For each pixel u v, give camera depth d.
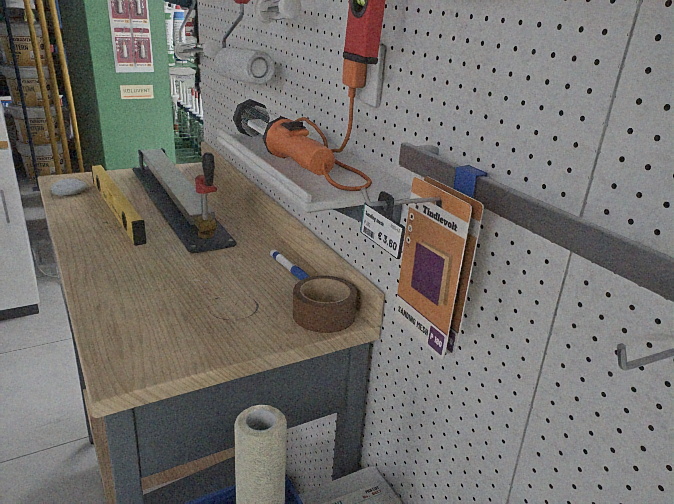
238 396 0.853
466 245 0.608
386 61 0.794
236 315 0.922
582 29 0.521
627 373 0.538
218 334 0.871
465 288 0.620
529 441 0.668
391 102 0.799
